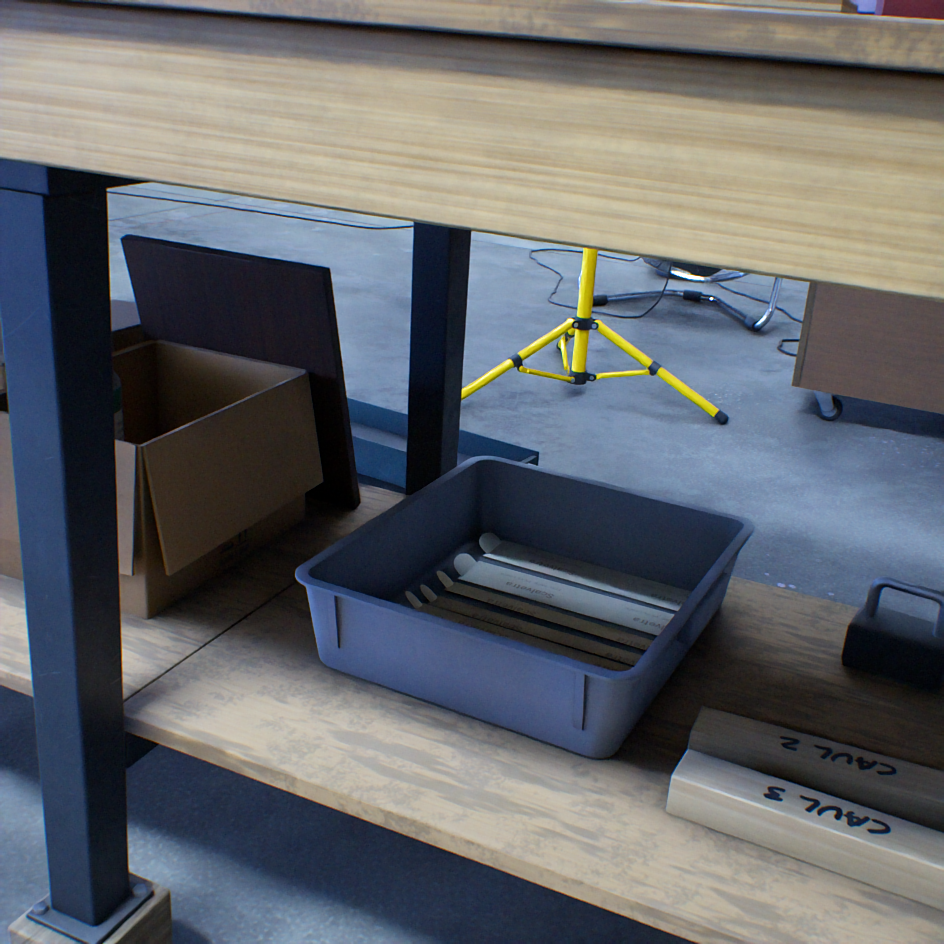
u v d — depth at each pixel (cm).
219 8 56.8
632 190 52.3
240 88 59.1
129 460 112.4
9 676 108.8
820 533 224.0
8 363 87.0
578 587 131.3
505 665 101.6
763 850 92.4
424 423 150.5
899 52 44.9
